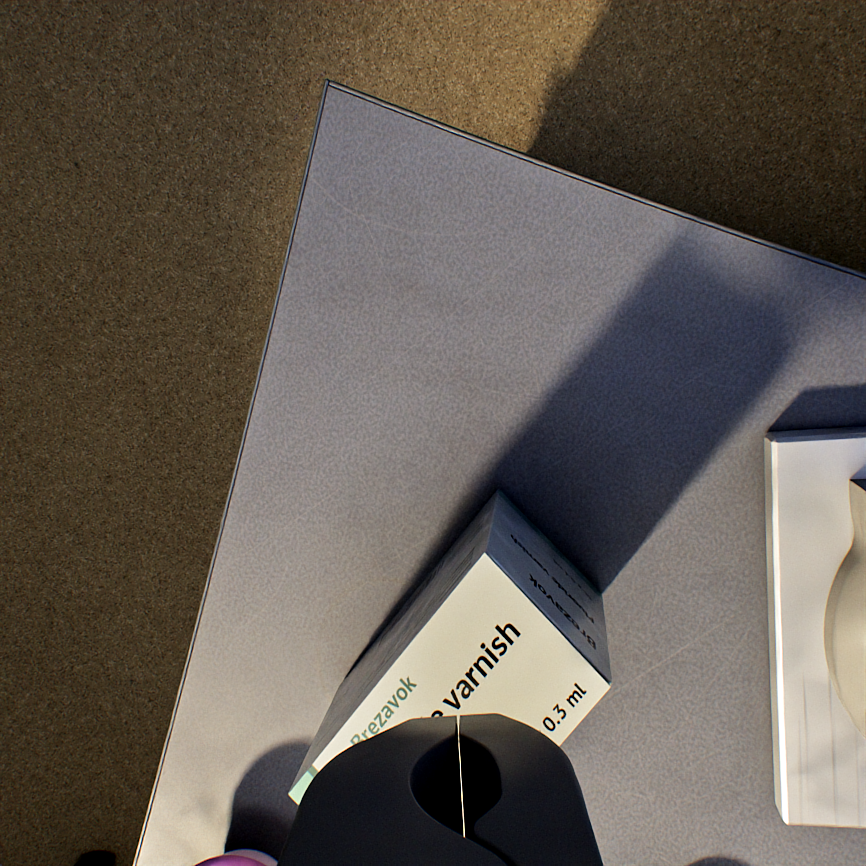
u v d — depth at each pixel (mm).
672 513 350
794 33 1000
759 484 344
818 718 342
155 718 1248
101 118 1117
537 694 288
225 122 1098
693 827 371
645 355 341
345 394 360
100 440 1190
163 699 1242
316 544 372
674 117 1029
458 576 296
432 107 1062
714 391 340
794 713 343
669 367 341
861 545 321
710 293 335
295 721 387
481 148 337
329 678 382
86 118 1120
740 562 350
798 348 334
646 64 1023
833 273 328
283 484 370
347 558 372
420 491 363
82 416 1187
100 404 1181
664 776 369
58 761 1278
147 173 1121
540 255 340
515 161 336
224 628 384
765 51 1006
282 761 391
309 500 370
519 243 341
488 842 165
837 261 1032
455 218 342
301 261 353
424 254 346
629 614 359
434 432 358
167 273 1139
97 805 1282
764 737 361
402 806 180
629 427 347
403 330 352
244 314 1135
